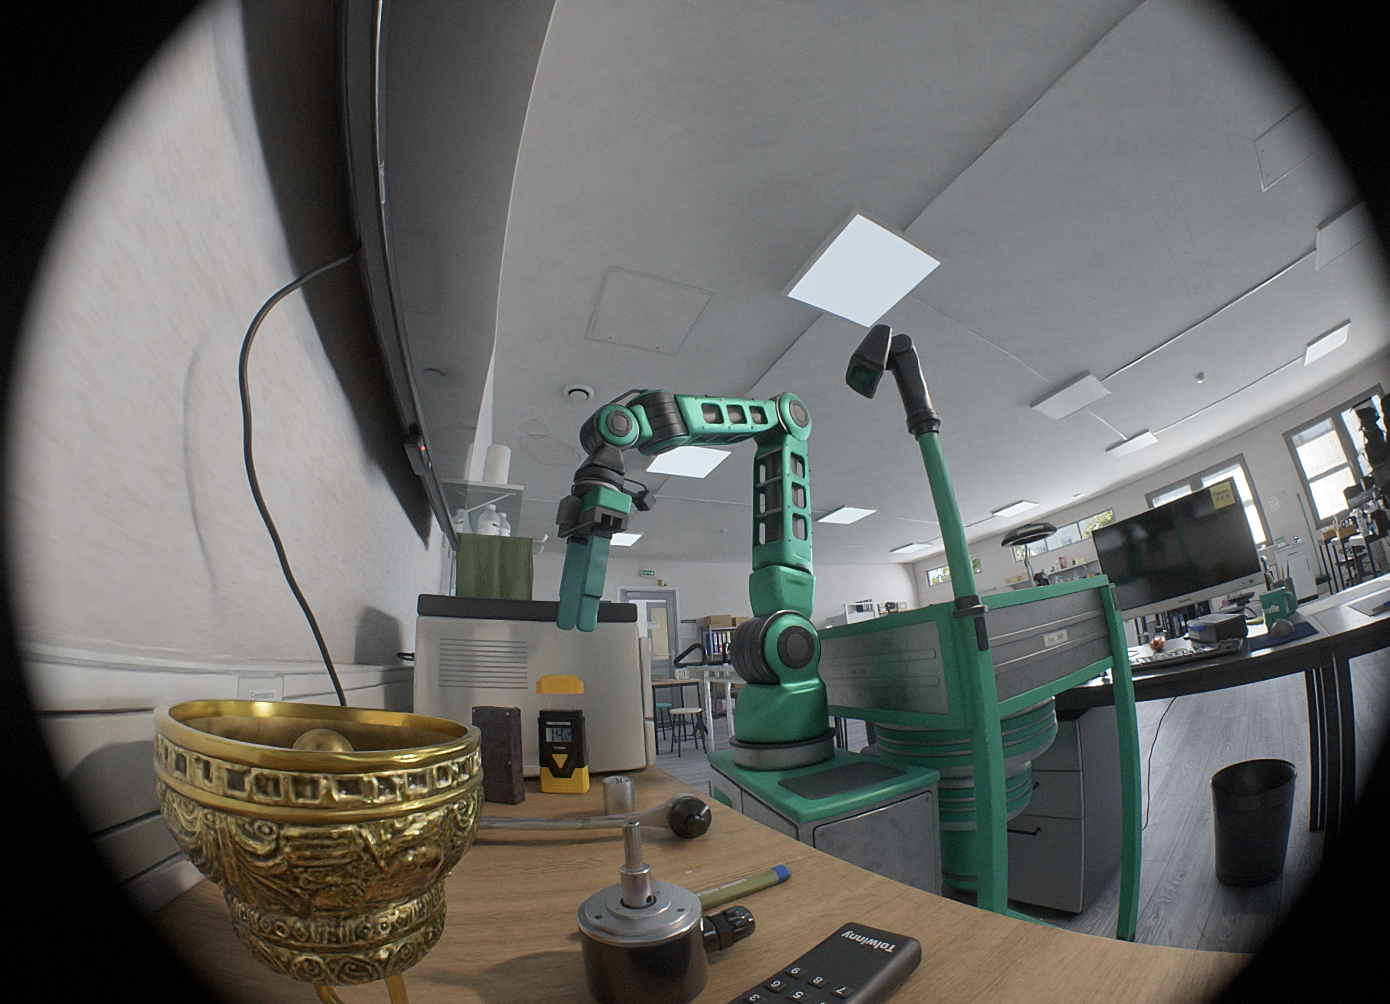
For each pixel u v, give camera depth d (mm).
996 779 417
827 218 1639
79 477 76
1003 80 970
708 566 7506
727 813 377
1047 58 845
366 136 174
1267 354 2176
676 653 6702
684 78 1063
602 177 1395
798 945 156
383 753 89
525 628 563
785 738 603
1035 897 768
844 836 400
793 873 240
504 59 364
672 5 827
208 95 84
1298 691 1112
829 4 822
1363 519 1111
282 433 278
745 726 643
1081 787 785
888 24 863
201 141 96
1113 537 1176
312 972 52
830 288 1995
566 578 569
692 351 2453
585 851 287
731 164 1392
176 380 139
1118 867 786
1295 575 2803
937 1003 94
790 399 869
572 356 2388
